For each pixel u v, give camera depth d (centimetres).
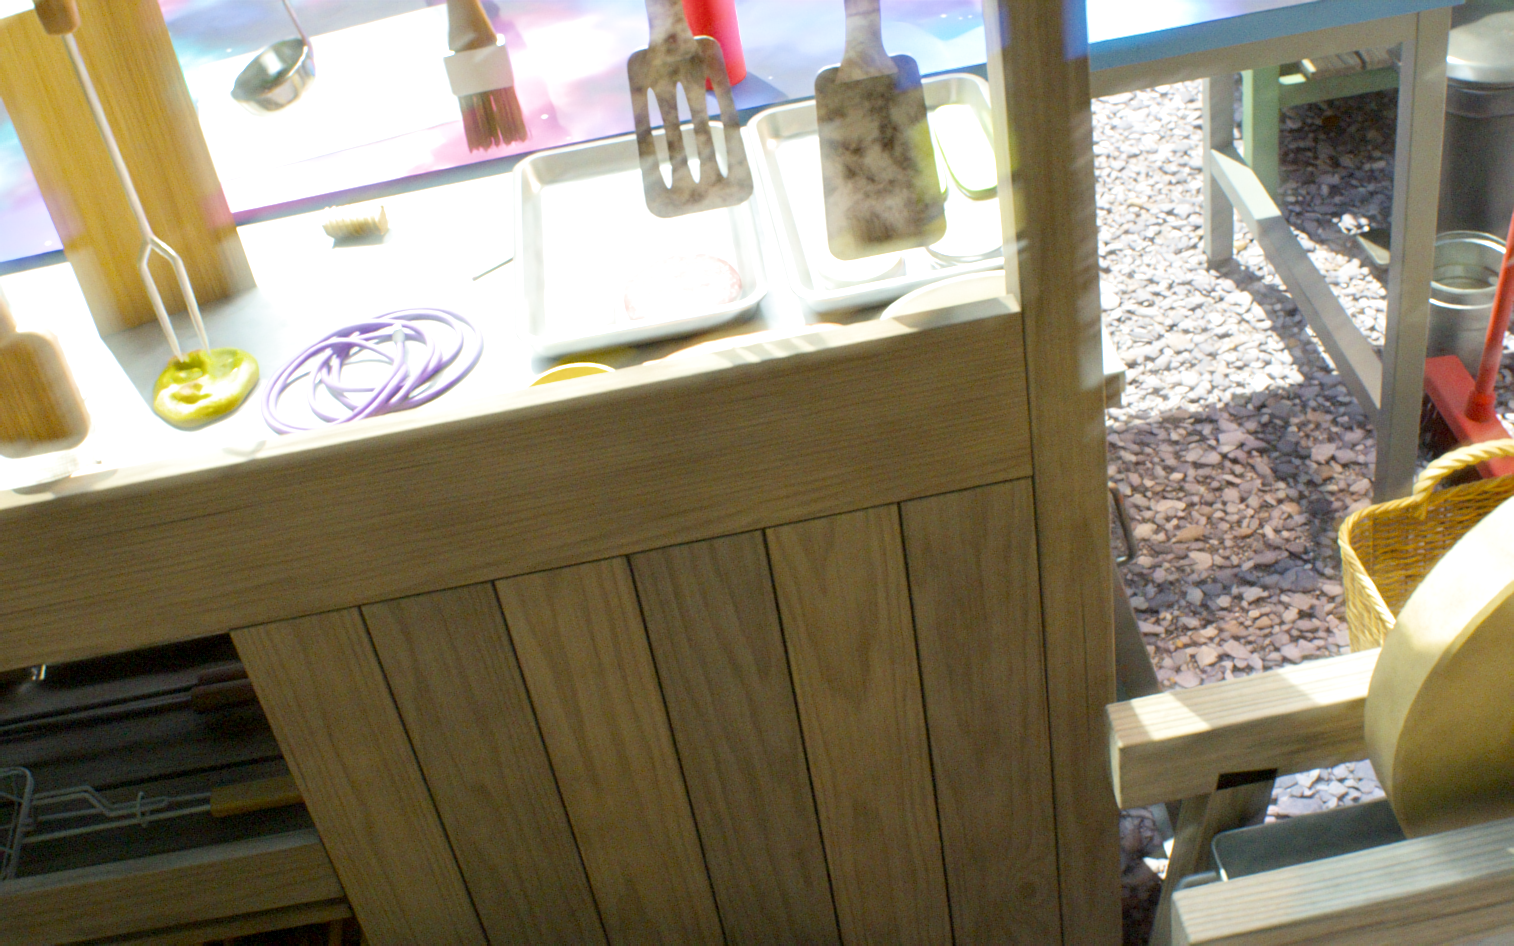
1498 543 115.6
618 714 146.7
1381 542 215.1
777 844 158.0
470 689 143.3
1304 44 194.2
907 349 129.1
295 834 152.6
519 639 140.8
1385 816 137.7
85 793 164.0
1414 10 192.2
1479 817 126.5
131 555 131.9
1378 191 304.8
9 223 195.2
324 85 208.1
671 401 129.4
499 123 121.6
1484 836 120.5
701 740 149.5
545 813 152.5
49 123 152.2
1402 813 125.2
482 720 145.4
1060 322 129.2
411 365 153.6
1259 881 120.8
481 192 173.4
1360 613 210.0
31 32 147.5
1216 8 191.9
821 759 152.4
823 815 156.5
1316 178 311.2
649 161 125.9
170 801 167.2
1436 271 268.5
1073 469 137.2
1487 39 261.5
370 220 168.3
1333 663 134.2
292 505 130.9
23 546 130.3
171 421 151.5
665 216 128.2
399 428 128.4
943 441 134.2
